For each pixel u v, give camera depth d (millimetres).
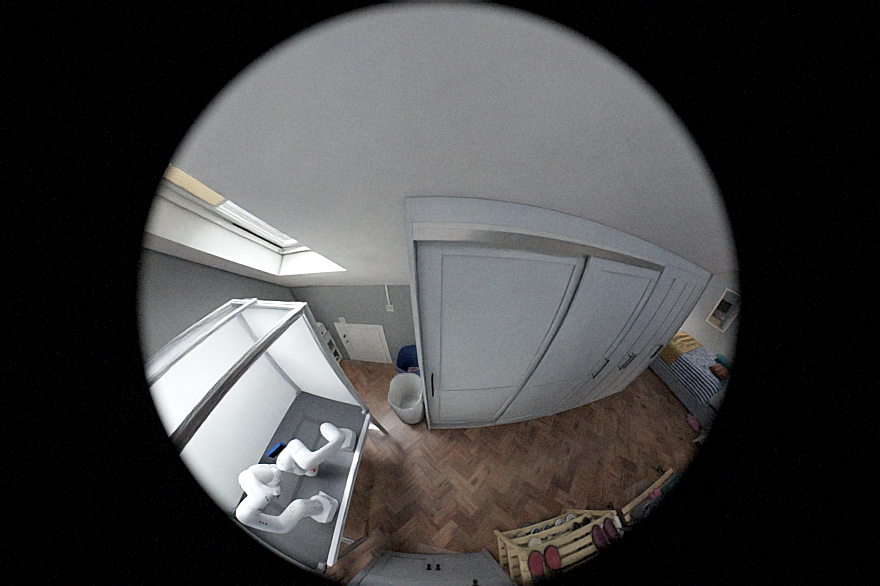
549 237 426
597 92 74
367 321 1775
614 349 773
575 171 233
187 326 418
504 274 553
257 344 300
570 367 844
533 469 924
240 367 227
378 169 282
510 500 726
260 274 951
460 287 582
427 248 502
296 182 262
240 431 406
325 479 497
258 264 815
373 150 232
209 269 590
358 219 470
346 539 363
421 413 1382
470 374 870
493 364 823
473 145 228
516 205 386
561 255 496
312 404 903
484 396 1035
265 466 320
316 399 947
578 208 348
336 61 67
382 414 1497
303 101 104
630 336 697
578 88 82
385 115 164
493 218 410
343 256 777
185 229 268
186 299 418
